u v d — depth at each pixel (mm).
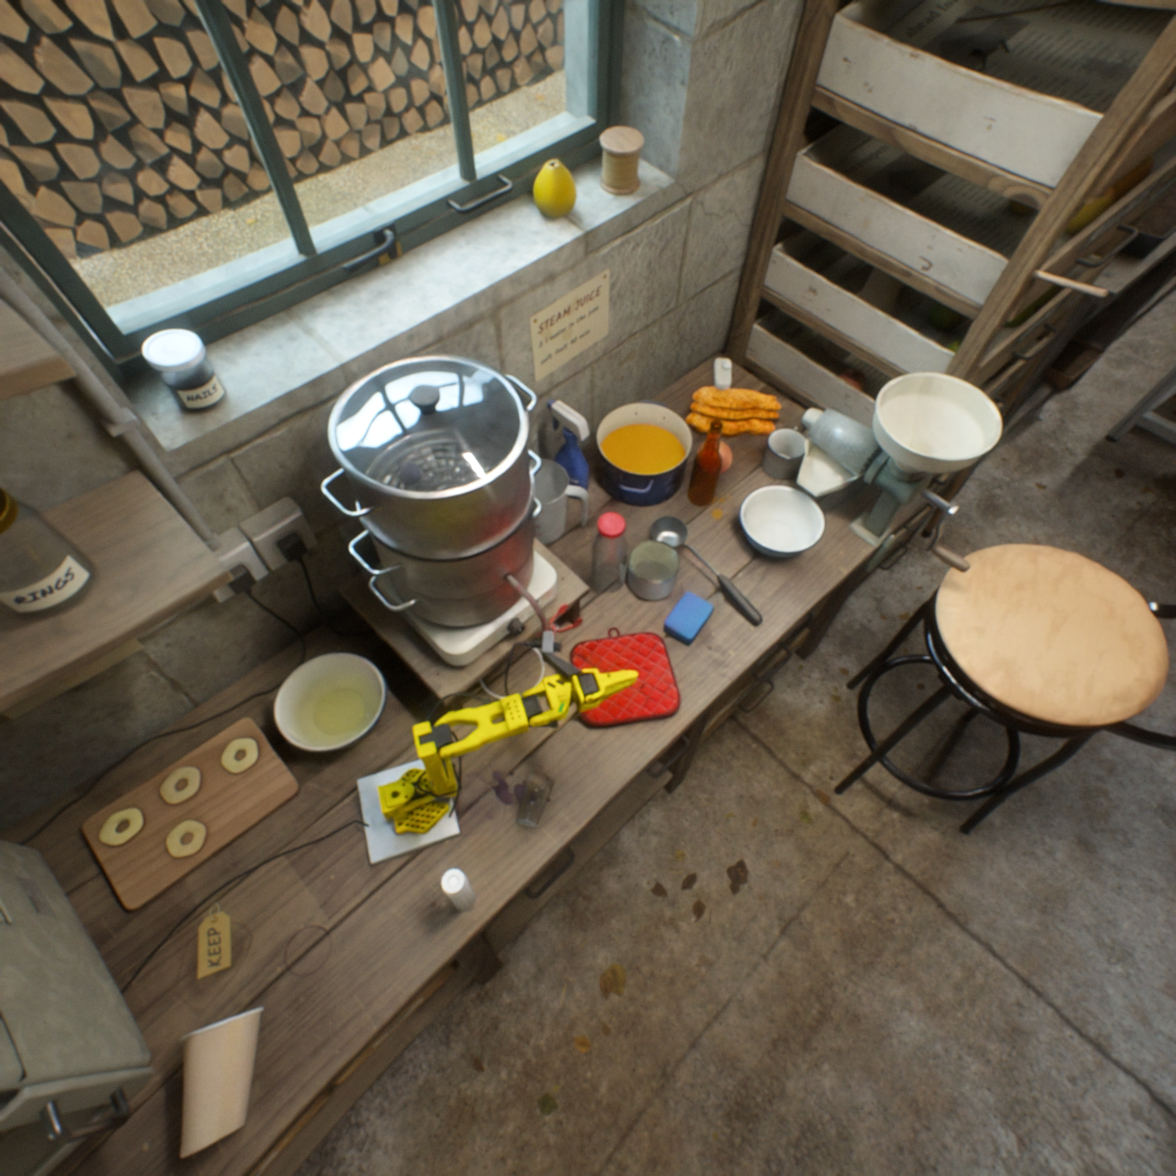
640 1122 1729
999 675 1476
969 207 1581
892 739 1807
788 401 1824
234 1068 1037
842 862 2032
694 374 1865
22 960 997
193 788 1264
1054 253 1361
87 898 1200
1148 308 3265
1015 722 1521
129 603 898
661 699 1368
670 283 1602
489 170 1298
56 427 913
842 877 2012
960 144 1326
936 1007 1869
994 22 1495
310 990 1136
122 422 931
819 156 1605
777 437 1681
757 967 1893
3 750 1175
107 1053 1011
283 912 1189
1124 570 2571
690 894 1975
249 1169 1050
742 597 1479
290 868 1222
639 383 1771
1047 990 1906
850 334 1686
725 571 1554
